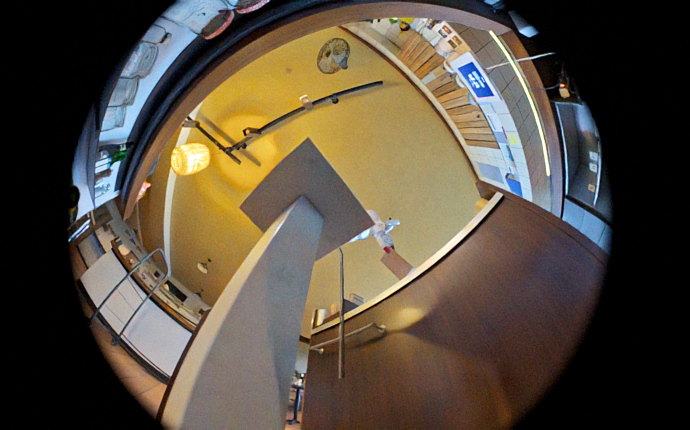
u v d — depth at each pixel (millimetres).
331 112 1678
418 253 2619
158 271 2952
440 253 564
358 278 2878
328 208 480
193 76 221
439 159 1892
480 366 190
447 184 2049
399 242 2508
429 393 230
